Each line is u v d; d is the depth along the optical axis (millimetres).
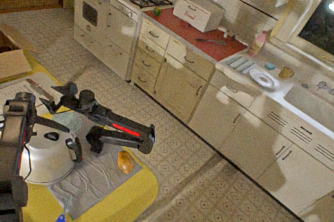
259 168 2146
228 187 2241
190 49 2112
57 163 980
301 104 2134
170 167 2216
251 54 2226
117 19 2460
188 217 1921
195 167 2298
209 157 2439
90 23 2770
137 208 1066
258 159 2115
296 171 1929
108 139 1117
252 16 2256
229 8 2362
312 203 1950
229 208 2085
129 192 1108
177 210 1937
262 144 2029
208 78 2115
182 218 1901
